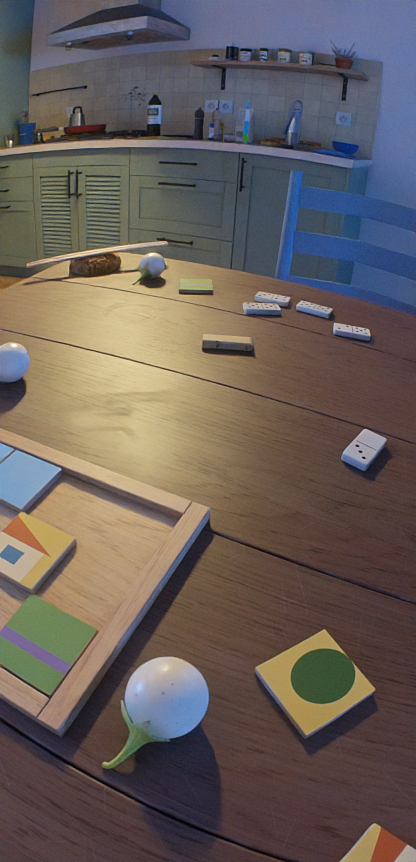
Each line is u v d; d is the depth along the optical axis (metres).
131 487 0.348
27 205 2.523
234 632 0.276
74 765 0.207
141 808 0.192
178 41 2.075
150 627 0.275
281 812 0.194
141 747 0.218
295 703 0.236
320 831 0.186
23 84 2.477
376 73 1.832
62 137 2.356
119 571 0.300
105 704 0.235
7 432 0.389
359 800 0.198
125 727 0.226
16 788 0.190
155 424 0.427
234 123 2.315
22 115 2.448
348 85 1.938
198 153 1.997
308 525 0.346
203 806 0.196
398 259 0.999
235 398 0.467
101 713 0.230
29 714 0.216
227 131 2.361
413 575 0.314
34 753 0.207
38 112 2.651
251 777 0.209
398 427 0.450
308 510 0.357
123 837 0.179
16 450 0.373
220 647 0.268
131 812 0.190
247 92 2.166
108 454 0.392
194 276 0.741
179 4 1.900
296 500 0.365
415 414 0.470
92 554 0.308
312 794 0.201
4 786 0.190
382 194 2.262
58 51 2.306
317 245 1.051
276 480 0.381
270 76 2.058
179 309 0.630
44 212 2.517
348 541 0.336
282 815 0.193
